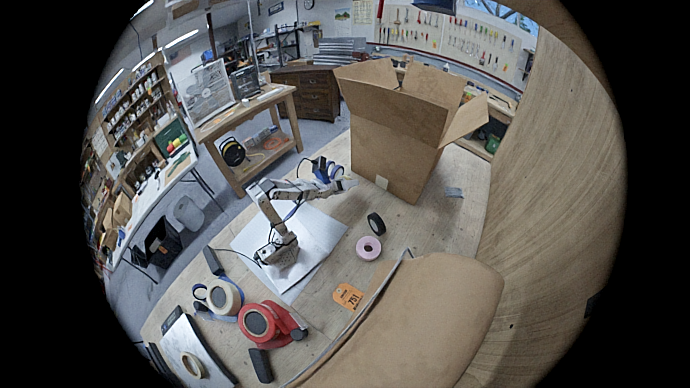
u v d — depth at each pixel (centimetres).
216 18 220.5
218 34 352.6
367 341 15.5
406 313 16.3
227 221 146.3
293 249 44.5
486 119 27.4
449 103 58.7
